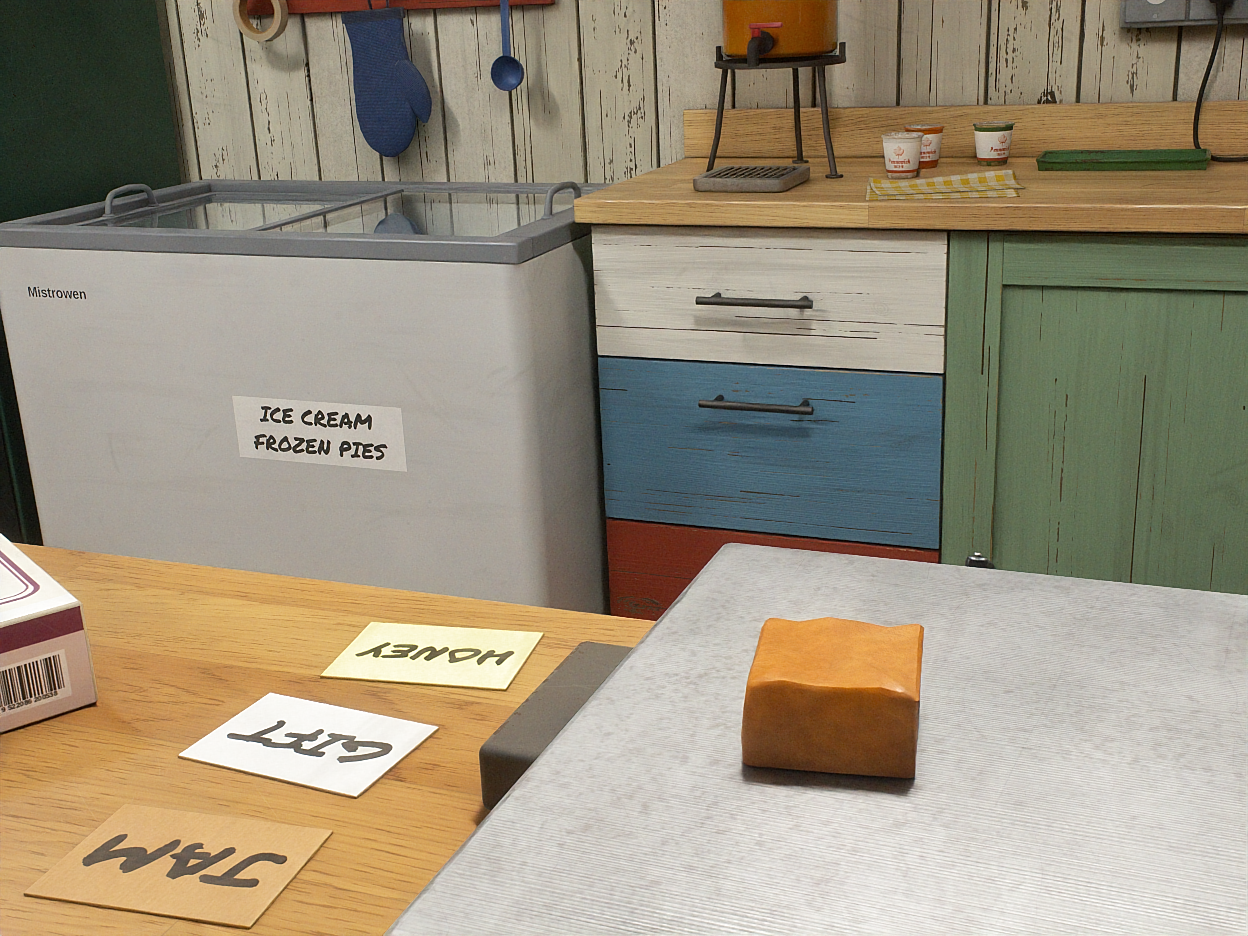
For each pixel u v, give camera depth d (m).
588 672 0.604
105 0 2.711
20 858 0.548
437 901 0.342
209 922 0.503
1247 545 1.955
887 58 2.393
